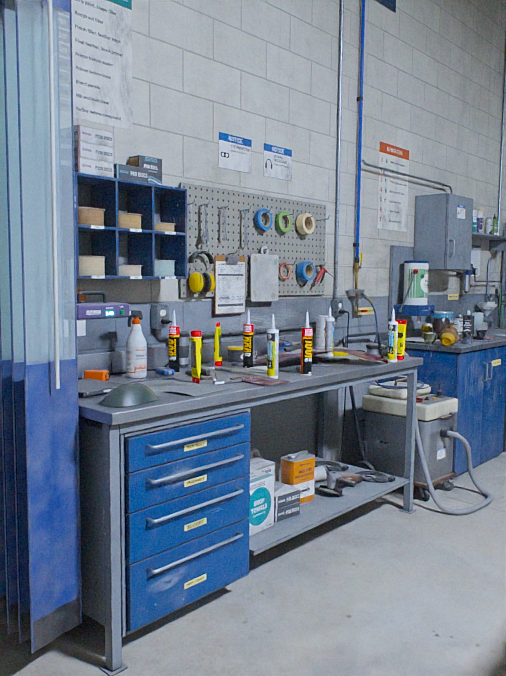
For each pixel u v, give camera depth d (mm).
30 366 1957
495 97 5794
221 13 3217
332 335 3584
